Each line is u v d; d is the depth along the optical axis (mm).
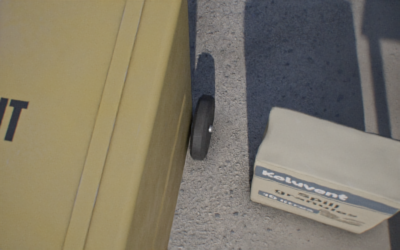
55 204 671
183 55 1014
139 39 729
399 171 1065
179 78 1016
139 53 723
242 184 1504
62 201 671
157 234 1118
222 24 1647
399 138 1518
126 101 705
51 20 744
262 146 1094
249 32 1635
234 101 1575
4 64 729
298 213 1450
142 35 731
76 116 702
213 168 1521
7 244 660
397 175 1061
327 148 1082
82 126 698
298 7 1650
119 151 686
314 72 1587
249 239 1460
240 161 1523
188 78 1172
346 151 1080
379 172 1064
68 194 674
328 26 1627
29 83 719
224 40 1632
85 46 730
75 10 747
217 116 1564
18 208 672
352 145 1083
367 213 1195
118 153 685
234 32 1637
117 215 663
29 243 659
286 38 1623
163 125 915
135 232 820
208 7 1666
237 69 1603
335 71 1584
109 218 662
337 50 1603
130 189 672
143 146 689
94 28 737
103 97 704
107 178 677
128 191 671
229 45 1626
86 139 693
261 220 1473
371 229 1451
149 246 1022
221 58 1615
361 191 1058
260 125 1550
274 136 1096
